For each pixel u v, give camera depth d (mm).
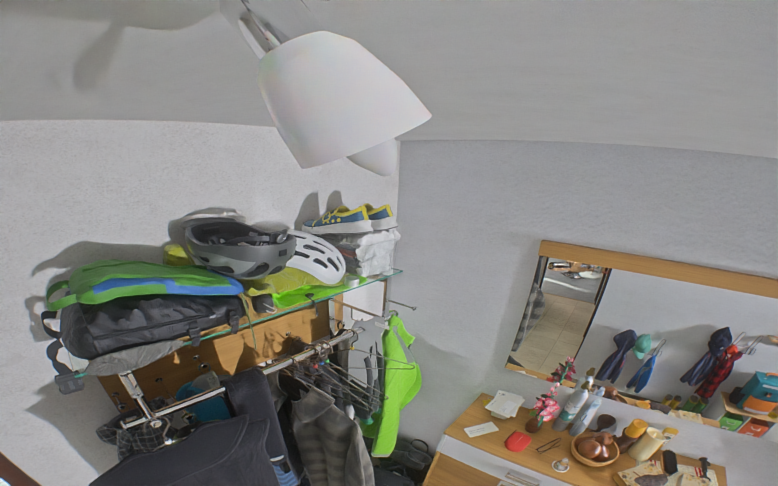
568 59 265
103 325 475
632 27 170
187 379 887
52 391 601
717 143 559
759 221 636
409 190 1438
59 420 610
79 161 586
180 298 596
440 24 221
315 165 132
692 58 194
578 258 1010
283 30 104
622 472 770
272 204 1015
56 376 427
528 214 1127
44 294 582
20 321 543
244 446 600
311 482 1024
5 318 517
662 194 816
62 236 596
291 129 123
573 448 908
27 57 205
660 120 459
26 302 552
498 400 1233
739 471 650
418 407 1729
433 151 1312
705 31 144
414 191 1422
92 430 680
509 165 1126
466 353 1437
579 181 980
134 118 627
